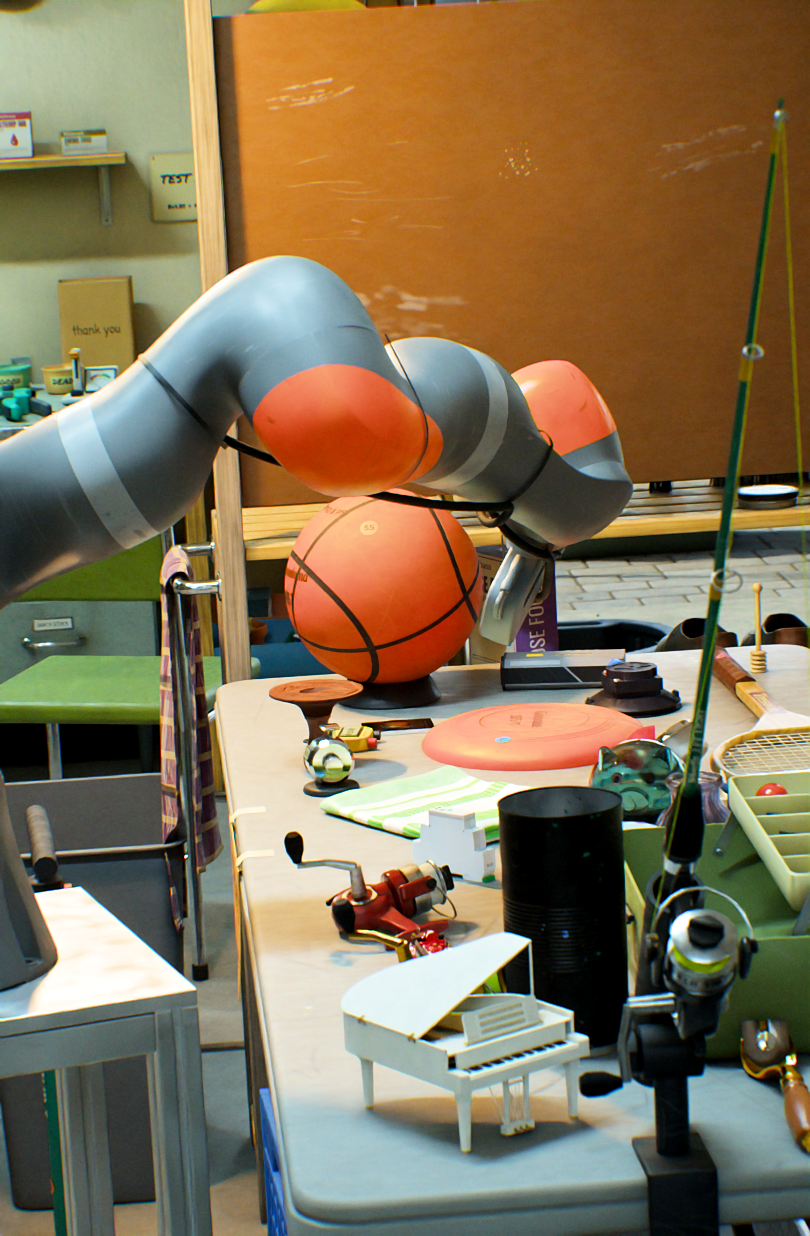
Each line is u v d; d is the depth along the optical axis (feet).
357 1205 7.618
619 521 13.671
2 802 9.640
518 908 8.512
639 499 14.214
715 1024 7.213
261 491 13.484
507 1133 7.957
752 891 9.571
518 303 13.425
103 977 9.592
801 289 13.513
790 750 11.601
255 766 11.930
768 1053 8.345
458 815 10.254
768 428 13.614
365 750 12.091
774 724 11.883
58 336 23.691
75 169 23.473
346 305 9.276
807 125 13.385
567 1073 8.057
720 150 13.375
